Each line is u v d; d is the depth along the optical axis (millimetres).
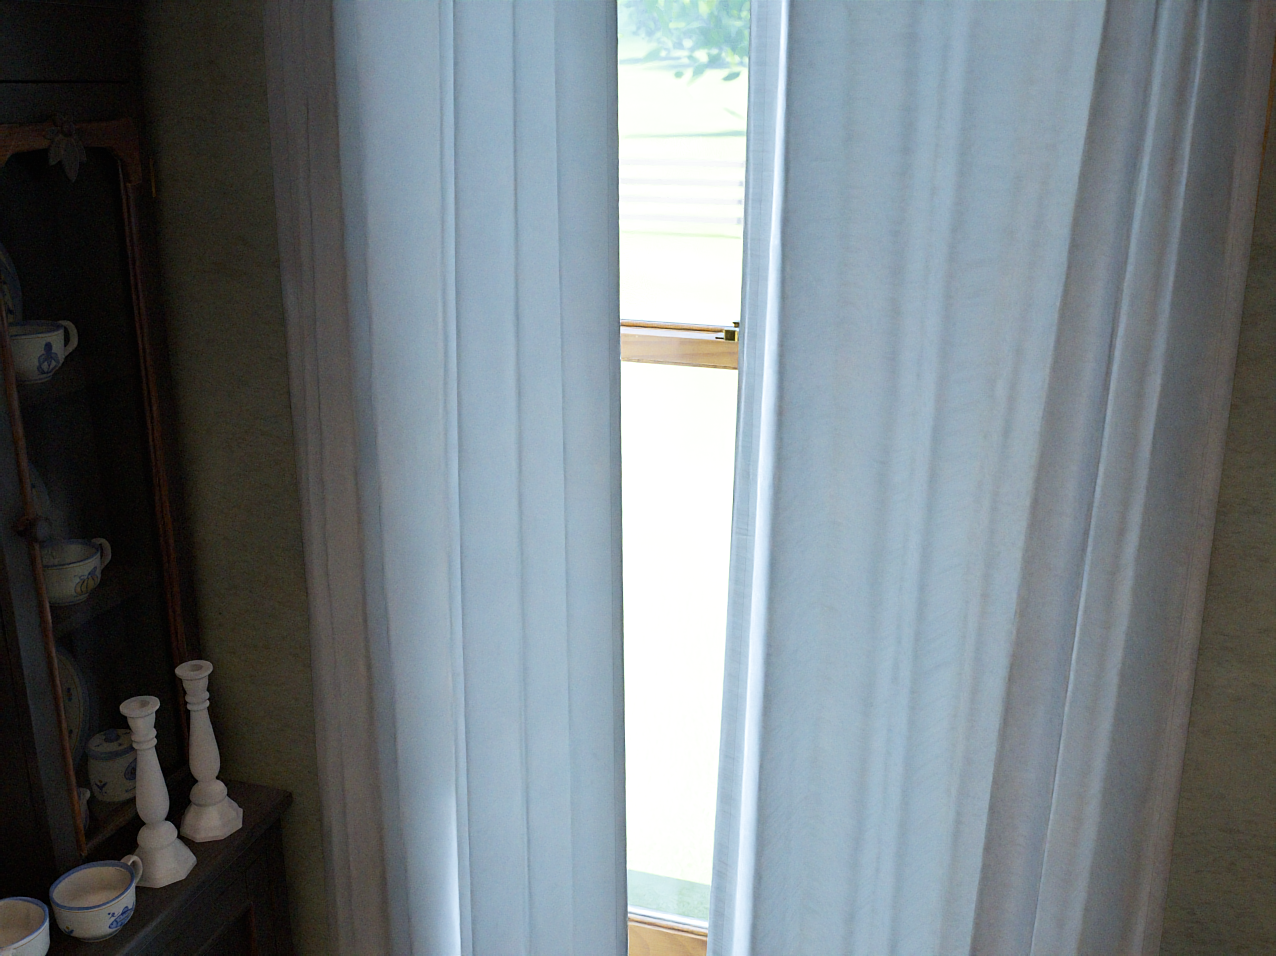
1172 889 1553
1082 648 1418
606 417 1519
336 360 1574
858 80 1333
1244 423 1366
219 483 1811
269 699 1903
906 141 1291
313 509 1681
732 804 1660
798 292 1329
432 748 1731
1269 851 1501
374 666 1680
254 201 1656
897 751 1522
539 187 1441
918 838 1560
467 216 1408
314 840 1961
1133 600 1397
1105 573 1373
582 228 1451
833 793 1581
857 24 1316
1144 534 1370
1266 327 1331
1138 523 1376
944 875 1590
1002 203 1327
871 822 1560
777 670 1449
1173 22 1212
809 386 1398
